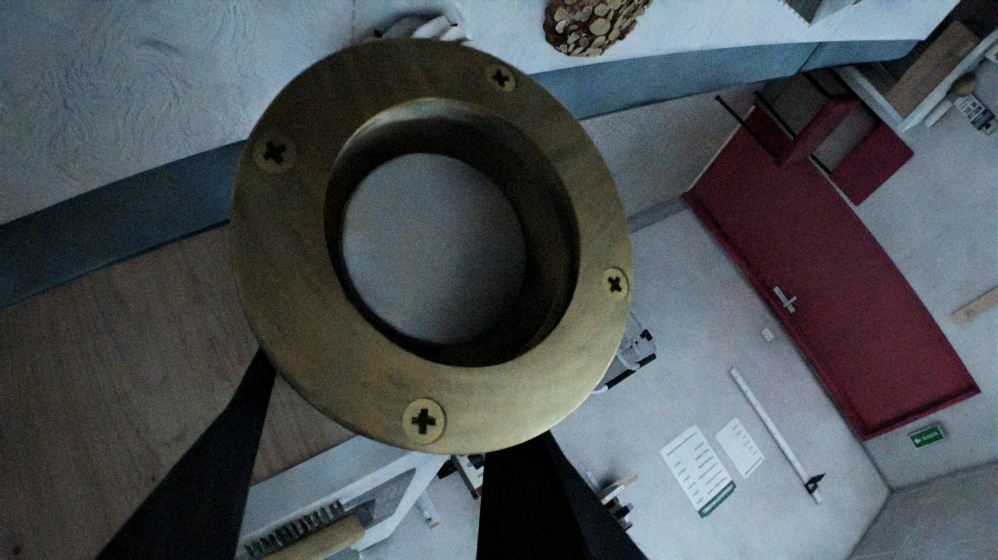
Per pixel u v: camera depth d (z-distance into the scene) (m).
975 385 2.065
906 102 1.678
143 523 0.059
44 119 0.195
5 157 0.194
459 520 2.061
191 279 0.373
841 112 2.022
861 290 2.590
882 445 2.673
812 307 2.917
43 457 0.275
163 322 0.350
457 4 0.295
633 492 2.313
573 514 0.100
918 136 1.984
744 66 0.591
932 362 2.311
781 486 2.518
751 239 3.147
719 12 0.455
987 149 1.722
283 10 0.234
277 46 0.251
